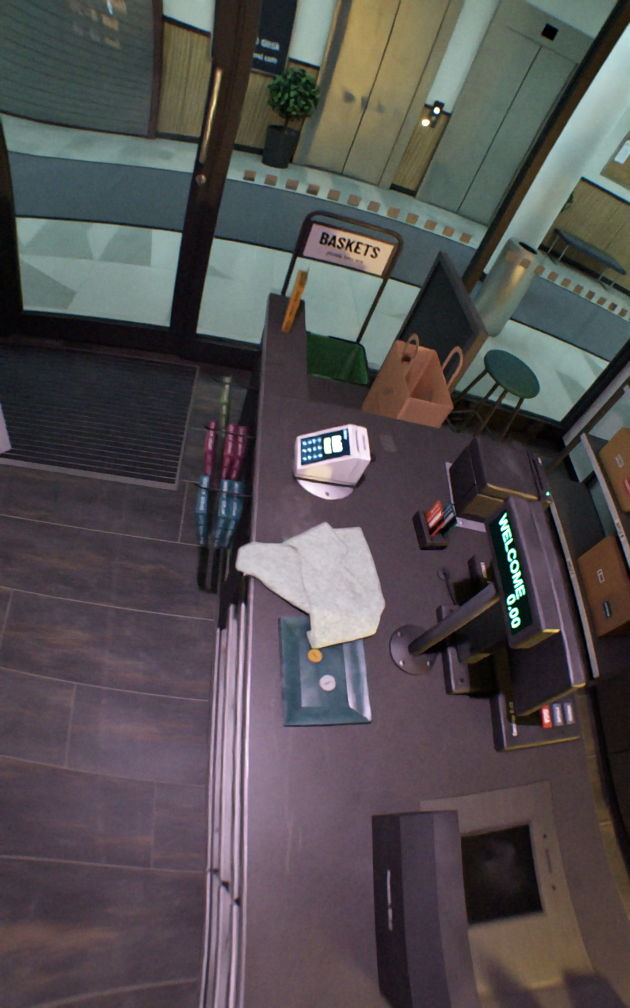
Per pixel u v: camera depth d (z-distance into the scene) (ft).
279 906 1.874
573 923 2.104
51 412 6.801
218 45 4.160
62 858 3.769
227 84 4.495
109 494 6.338
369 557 3.195
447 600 3.174
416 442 3.965
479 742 2.642
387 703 2.664
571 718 2.725
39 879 3.610
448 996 1.488
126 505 6.320
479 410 9.162
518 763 2.607
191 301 7.187
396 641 2.882
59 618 5.229
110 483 6.436
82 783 4.274
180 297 7.160
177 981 3.465
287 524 3.181
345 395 5.574
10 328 7.408
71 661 4.998
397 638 2.896
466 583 3.296
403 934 1.668
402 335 7.356
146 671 5.201
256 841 2.051
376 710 2.624
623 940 2.126
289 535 3.138
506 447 3.551
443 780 2.457
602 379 8.377
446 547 3.428
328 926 1.862
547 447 9.694
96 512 6.136
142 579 5.815
